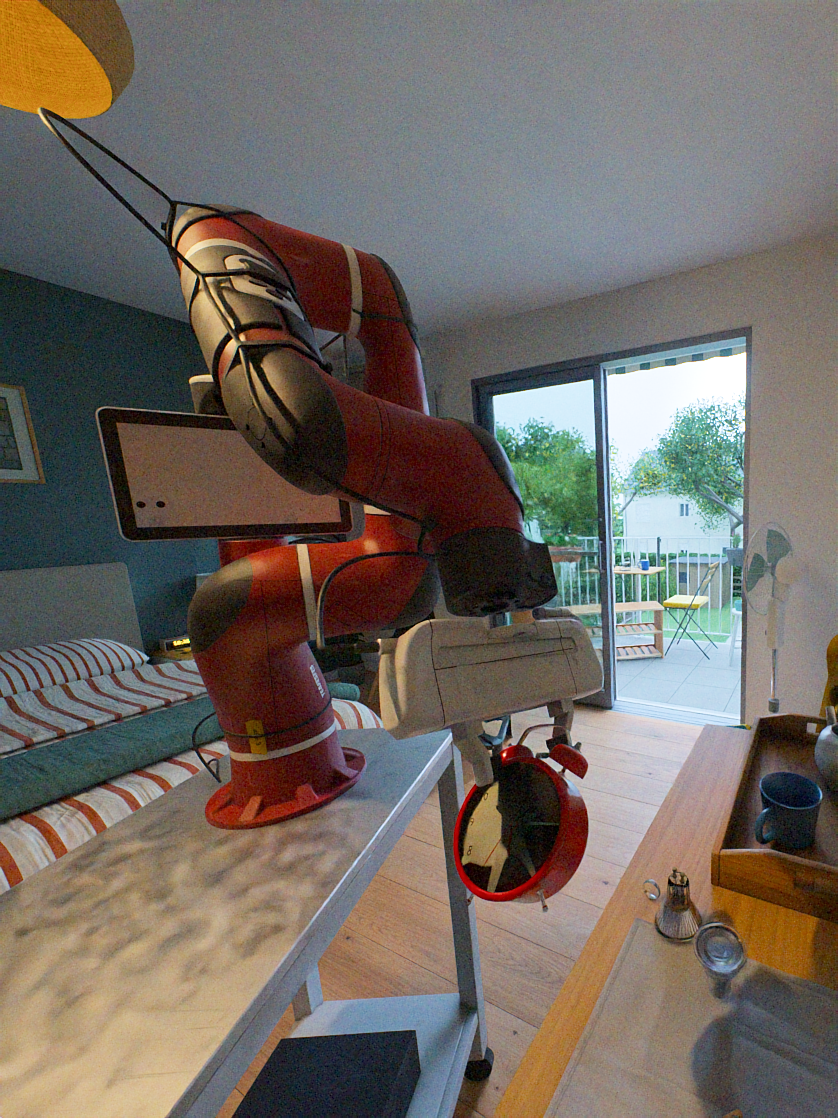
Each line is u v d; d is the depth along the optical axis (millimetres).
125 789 1205
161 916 488
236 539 629
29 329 2231
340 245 562
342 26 1141
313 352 369
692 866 581
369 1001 1013
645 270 2323
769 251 2172
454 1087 855
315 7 1097
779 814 586
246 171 1601
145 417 563
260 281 384
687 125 1460
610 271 2323
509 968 1290
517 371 2866
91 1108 328
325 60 1223
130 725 1578
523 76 1283
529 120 1426
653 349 2493
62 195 1692
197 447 595
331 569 610
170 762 1346
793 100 1381
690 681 3445
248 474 629
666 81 1309
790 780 649
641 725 2750
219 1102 365
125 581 2526
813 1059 373
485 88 1316
